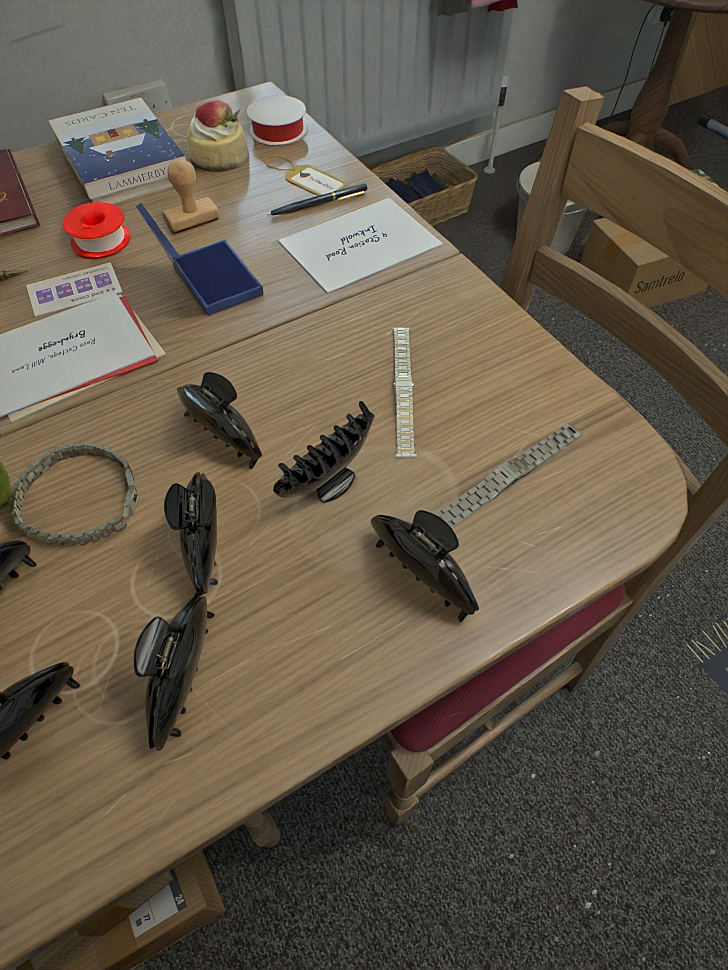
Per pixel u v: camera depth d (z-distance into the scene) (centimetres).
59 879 42.4
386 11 162.1
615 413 64.5
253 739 47.3
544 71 214.6
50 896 41.9
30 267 77.1
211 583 53.6
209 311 72.0
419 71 178.5
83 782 45.7
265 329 71.4
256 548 56.1
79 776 45.9
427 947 101.6
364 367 68.0
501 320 72.0
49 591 53.8
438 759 117.0
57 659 50.6
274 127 90.6
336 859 108.3
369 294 74.4
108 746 47.0
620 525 57.4
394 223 81.5
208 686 49.5
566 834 110.3
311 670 50.1
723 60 245.5
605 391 66.2
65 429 63.3
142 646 44.8
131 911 90.9
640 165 65.7
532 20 198.5
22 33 136.7
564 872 107.2
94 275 76.0
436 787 114.4
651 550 56.0
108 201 83.8
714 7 154.9
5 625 52.1
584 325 180.2
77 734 47.5
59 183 86.9
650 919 103.6
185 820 44.4
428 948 101.5
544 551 55.9
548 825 111.1
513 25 196.3
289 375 67.3
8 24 134.5
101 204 79.0
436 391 66.1
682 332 178.6
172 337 70.5
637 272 170.1
